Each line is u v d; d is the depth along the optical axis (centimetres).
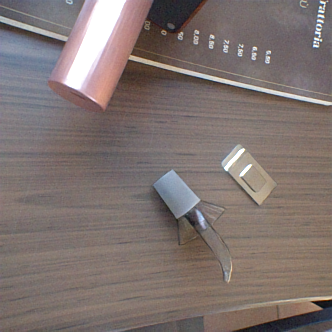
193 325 81.8
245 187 25.9
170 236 23.8
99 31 15.5
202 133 25.0
